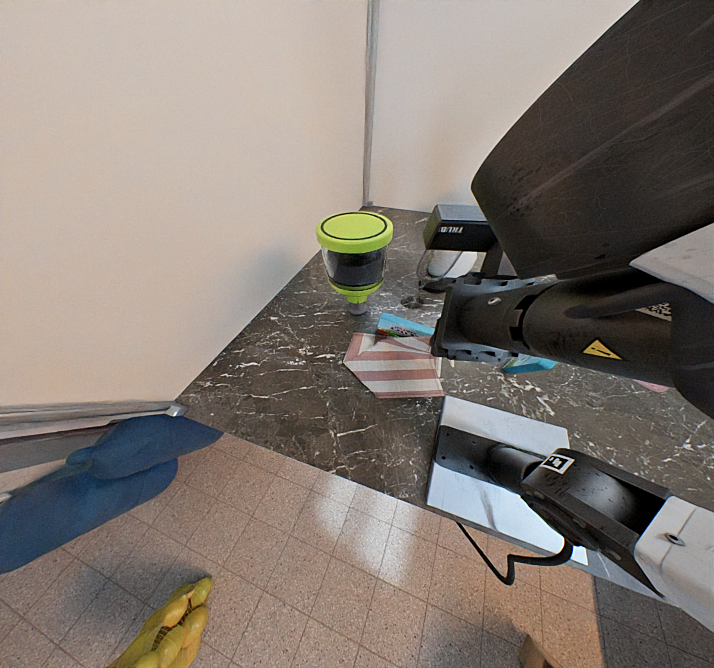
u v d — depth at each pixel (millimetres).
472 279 134
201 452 905
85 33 127
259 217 312
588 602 647
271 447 268
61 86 127
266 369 335
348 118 418
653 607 640
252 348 360
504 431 268
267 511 785
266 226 333
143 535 749
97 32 131
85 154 145
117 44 139
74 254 160
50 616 641
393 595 659
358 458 260
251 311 387
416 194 623
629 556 108
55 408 183
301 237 439
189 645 568
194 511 787
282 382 322
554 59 342
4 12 105
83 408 202
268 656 594
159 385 274
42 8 113
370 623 627
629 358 51
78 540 742
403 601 652
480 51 355
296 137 314
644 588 194
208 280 277
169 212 205
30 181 131
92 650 603
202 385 320
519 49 343
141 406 247
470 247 127
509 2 308
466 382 319
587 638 607
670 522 109
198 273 259
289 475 852
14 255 136
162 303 235
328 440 272
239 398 307
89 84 136
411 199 643
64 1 118
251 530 753
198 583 654
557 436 263
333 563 702
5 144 119
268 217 329
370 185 638
